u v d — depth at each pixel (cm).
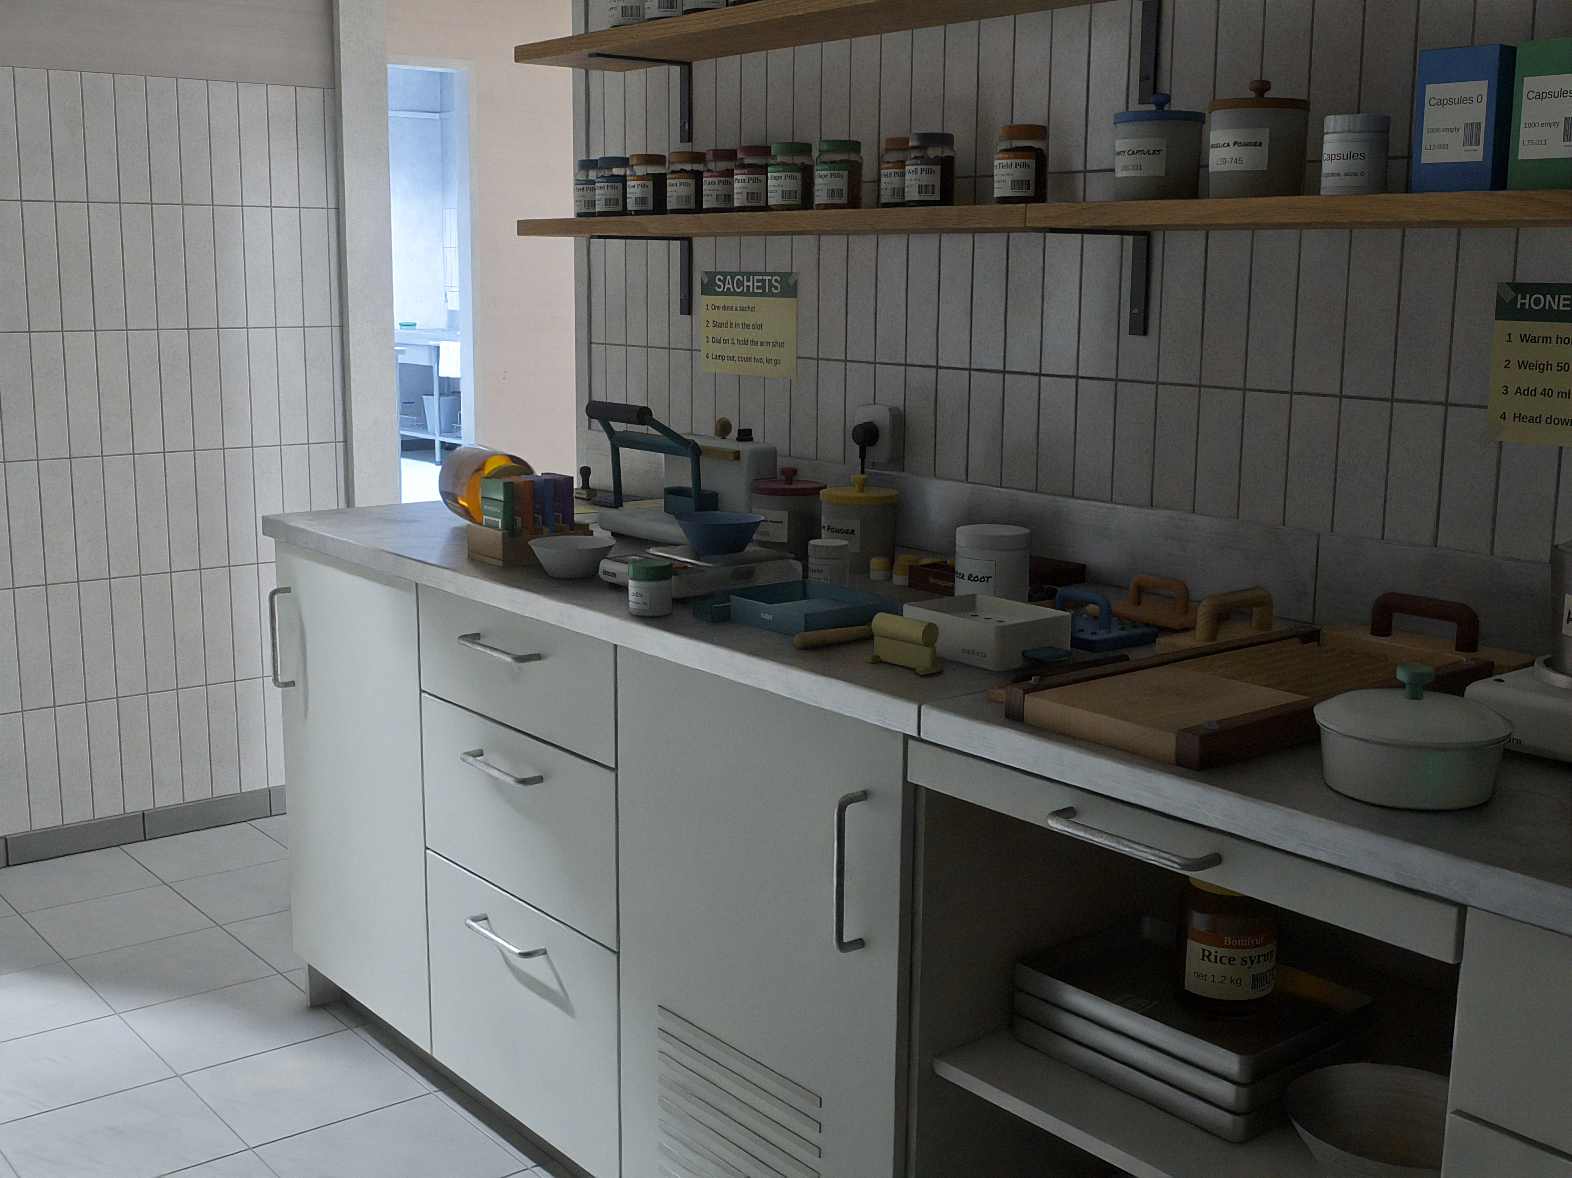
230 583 400.1
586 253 323.7
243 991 314.3
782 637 197.5
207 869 377.7
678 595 215.8
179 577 392.3
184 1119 266.6
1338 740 138.2
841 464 272.8
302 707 290.5
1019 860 185.2
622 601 217.9
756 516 231.5
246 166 387.9
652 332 311.0
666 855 209.0
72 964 325.3
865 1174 185.5
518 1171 252.7
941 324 253.8
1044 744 155.6
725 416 296.8
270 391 399.2
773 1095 197.0
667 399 309.6
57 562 375.0
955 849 178.7
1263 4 205.7
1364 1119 161.6
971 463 252.0
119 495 381.2
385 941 274.7
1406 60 192.1
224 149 384.3
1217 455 218.0
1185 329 219.8
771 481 252.7
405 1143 260.3
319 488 410.3
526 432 770.3
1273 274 208.7
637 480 316.2
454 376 1096.6
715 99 289.8
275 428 401.3
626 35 269.7
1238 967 172.9
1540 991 122.9
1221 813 140.9
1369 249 198.3
